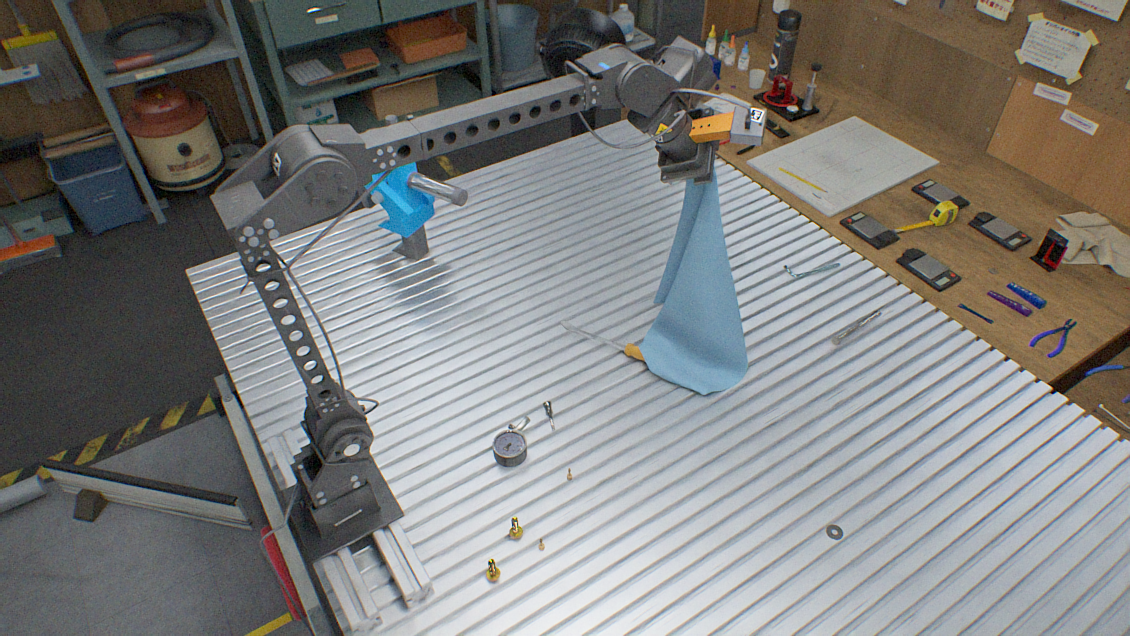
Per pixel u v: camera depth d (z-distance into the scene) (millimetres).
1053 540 1128
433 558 1115
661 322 1363
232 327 1446
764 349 1410
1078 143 1830
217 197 767
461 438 1260
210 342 2630
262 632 1900
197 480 2223
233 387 2366
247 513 2145
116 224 3075
